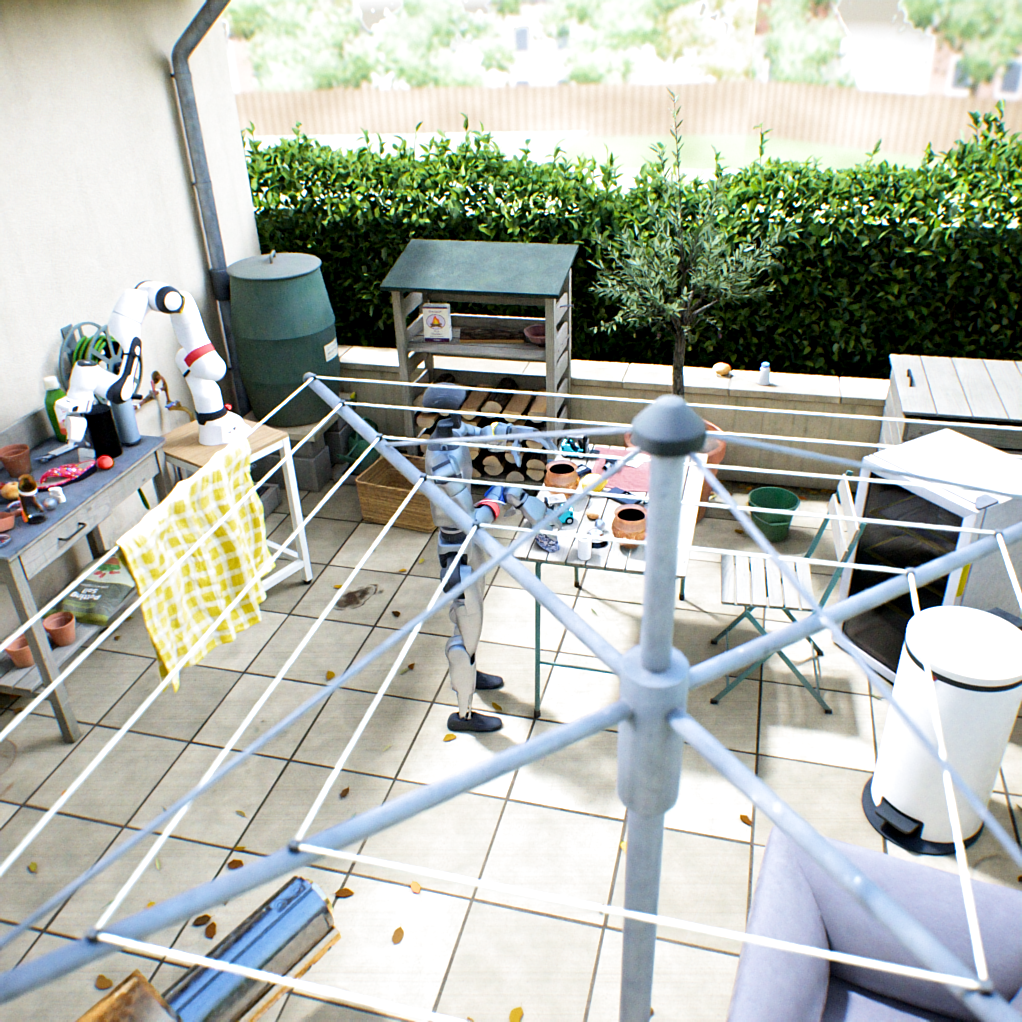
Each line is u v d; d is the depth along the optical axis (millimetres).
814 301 5045
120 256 4284
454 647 3286
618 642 3912
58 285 3926
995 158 4460
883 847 2972
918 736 679
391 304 5512
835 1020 2003
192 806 3211
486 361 5237
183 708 3647
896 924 751
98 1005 2129
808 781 3218
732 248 4844
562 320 4815
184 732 3531
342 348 5497
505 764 916
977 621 2819
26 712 993
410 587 4310
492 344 4748
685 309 4299
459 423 2973
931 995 1969
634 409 5024
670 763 1011
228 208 5095
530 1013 2538
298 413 4972
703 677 1020
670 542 888
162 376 4613
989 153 4579
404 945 2727
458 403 2917
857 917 2021
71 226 3964
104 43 4042
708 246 3742
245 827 3127
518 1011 2537
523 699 3626
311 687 3729
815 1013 1892
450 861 2978
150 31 4325
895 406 4284
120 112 4185
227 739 3490
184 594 1449
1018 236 4509
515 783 3255
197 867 2990
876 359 5114
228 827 3127
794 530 4627
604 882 2892
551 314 4435
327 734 3495
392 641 783
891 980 1996
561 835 3053
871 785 3163
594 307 5285
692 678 1015
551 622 4045
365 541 4673
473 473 5016
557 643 3918
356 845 3046
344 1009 2563
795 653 3810
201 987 2208
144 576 1323
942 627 2799
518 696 3642
